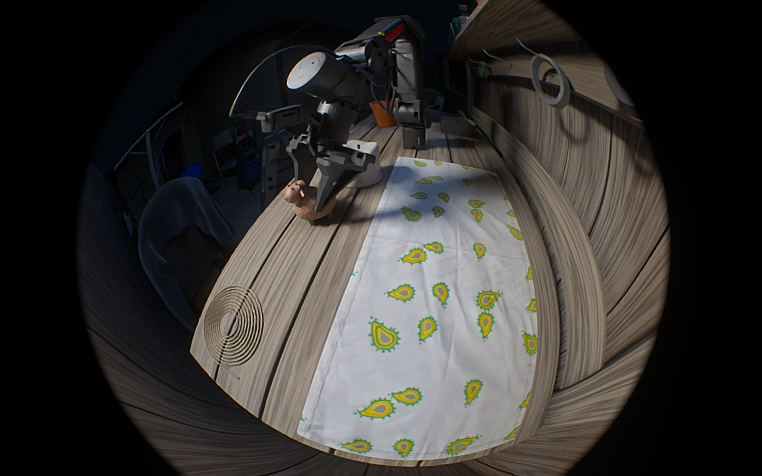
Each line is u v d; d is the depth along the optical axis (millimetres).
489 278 214
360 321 199
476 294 204
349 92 189
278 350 178
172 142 2358
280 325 198
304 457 196
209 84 1319
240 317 202
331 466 186
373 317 201
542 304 174
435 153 454
